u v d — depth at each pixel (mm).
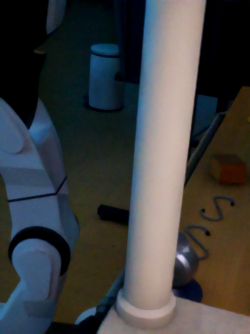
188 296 623
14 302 1318
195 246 729
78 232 1326
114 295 723
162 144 386
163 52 359
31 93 1117
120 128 3644
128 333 445
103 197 2775
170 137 384
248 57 2032
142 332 448
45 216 1207
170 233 422
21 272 1221
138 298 446
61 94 4202
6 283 2110
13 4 958
